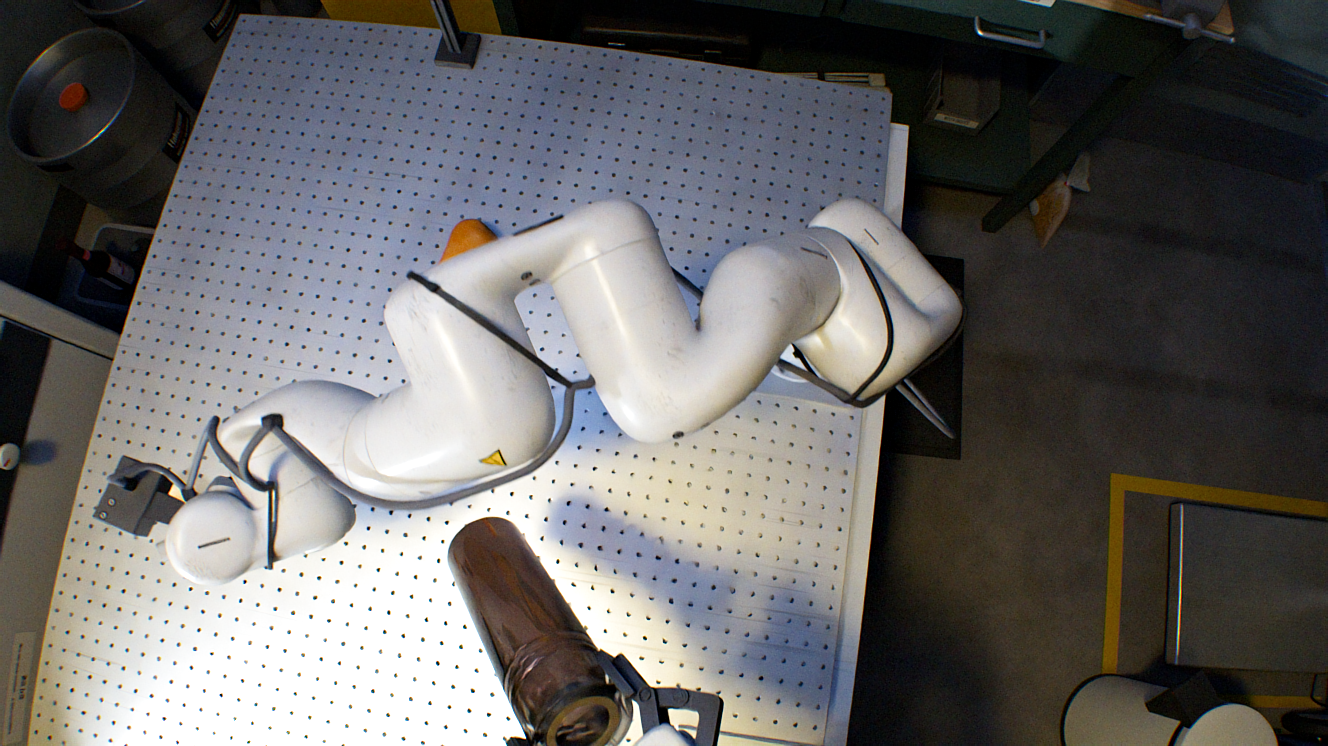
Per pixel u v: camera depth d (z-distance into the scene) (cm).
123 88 155.8
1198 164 192.7
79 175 153.7
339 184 100.1
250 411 53.6
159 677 85.8
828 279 53.7
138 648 86.4
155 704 85.0
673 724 86.9
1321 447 175.7
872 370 55.3
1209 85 162.9
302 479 58.1
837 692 87.0
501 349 44.3
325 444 50.6
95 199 166.5
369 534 90.0
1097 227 187.6
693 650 87.6
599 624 88.1
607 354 46.7
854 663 87.8
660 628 88.1
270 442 56.8
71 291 180.8
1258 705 161.5
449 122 102.2
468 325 43.4
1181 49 110.5
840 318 55.4
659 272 47.1
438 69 104.1
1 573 99.7
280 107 102.7
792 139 102.2
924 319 56.7
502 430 44.0
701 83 104.5
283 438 50.6
